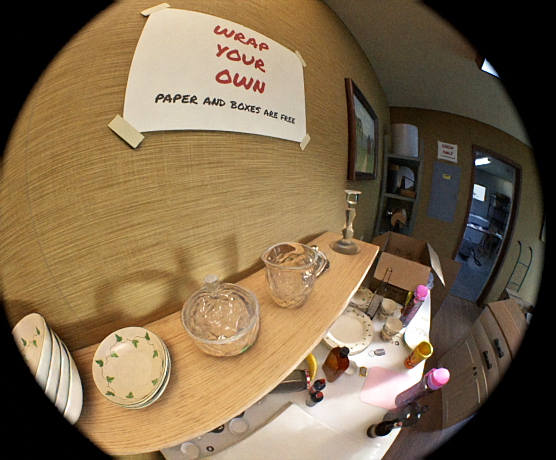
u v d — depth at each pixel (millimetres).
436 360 632
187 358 151
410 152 955
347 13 239
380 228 1415
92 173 106
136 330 143
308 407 324
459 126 732
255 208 297
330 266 348
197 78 149
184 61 124
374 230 1447
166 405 84
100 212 125
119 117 105
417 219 1568
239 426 259
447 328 868
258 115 239
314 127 358
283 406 337
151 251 184
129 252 162
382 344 507
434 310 910
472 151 707
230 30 131
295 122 304
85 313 112
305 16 197
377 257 1208
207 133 196
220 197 241
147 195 165
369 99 673
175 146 172
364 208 895
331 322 209
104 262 137
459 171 952
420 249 842
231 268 293
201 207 224
